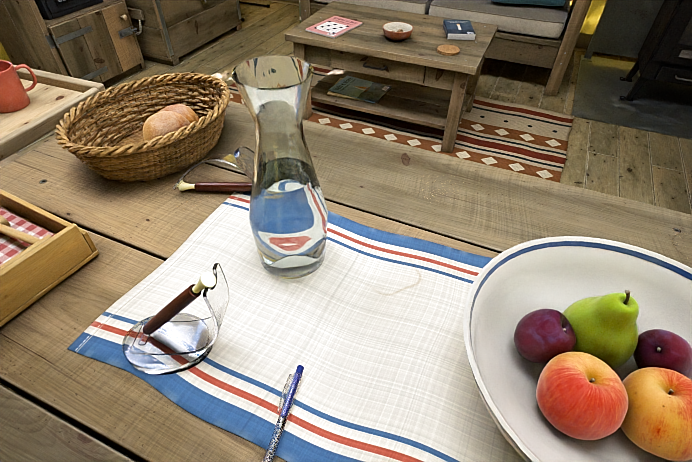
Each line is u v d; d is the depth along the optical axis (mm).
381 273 552
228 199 654
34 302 514
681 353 394
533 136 2230
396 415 421
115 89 739
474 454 396
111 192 664
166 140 632
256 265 559
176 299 413
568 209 650
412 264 563
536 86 2664
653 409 357
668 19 2220
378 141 780
